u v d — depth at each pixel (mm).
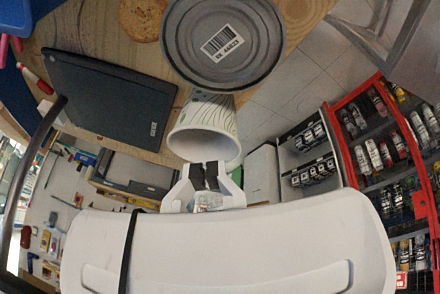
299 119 1468
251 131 1738
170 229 72
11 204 109
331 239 53
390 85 681
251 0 68
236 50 101
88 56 180
